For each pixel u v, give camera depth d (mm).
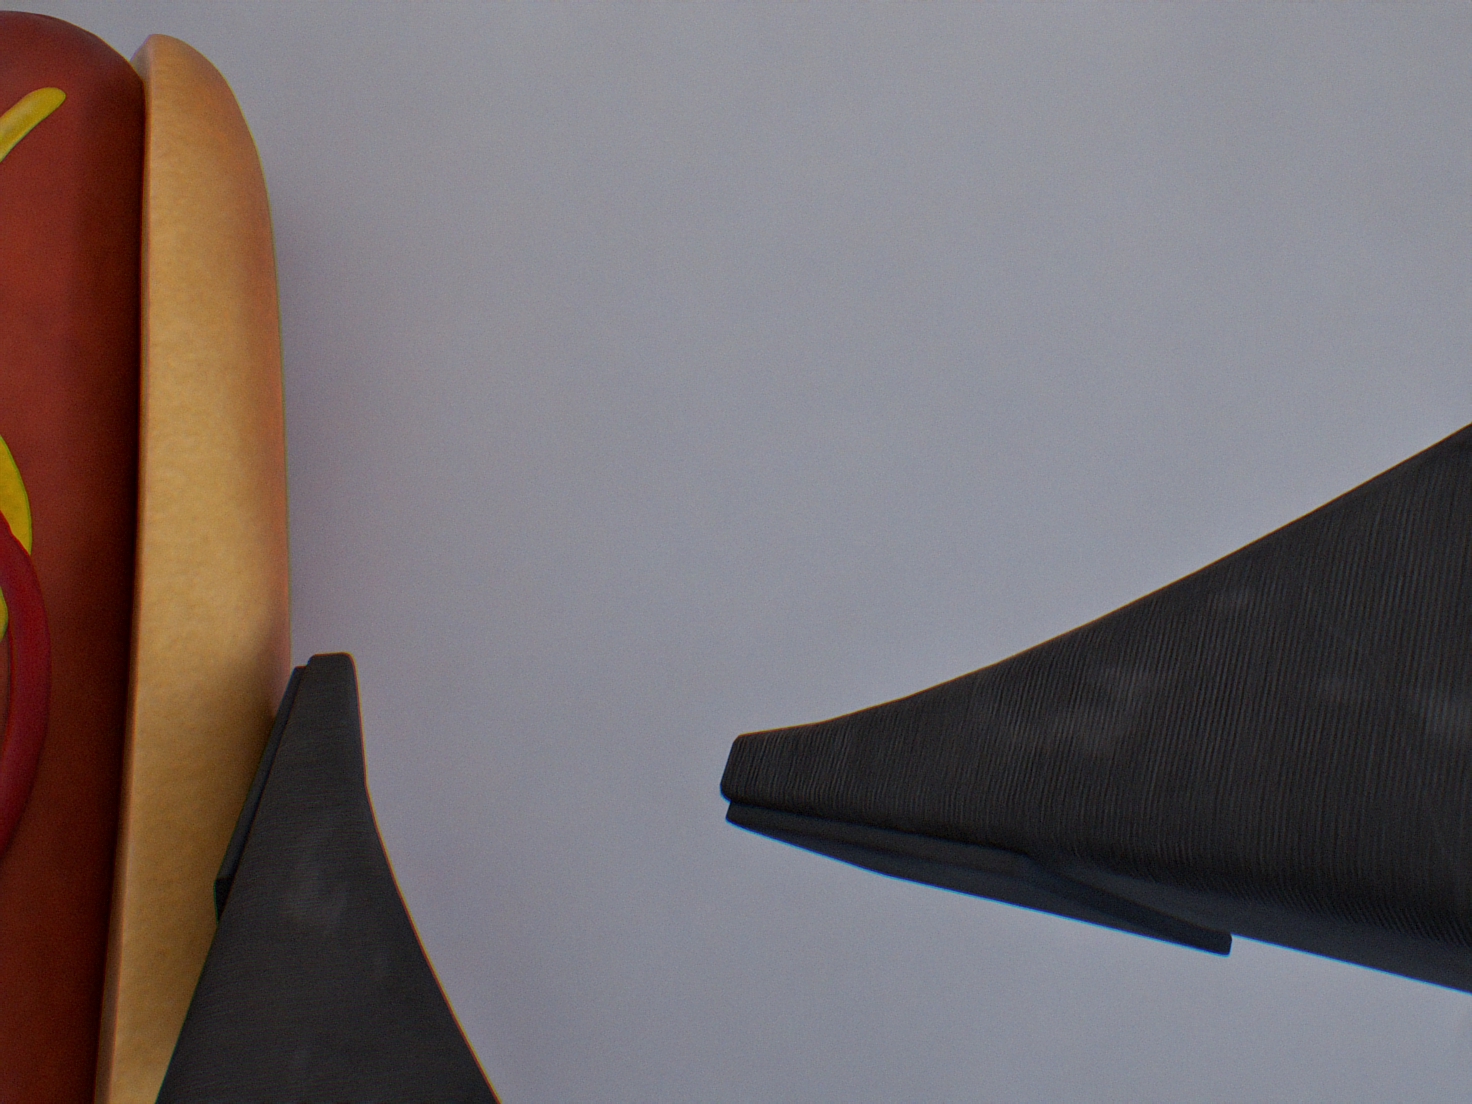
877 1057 215
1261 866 100
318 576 219
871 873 220
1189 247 245
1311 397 242
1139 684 109
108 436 196
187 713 187
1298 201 249
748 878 218
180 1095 153
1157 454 237
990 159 244
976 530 231
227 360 197
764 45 243
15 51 200
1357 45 256
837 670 225
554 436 227
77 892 186
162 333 194
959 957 219
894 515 230
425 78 235
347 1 236
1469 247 251
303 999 160
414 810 214
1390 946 99
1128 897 115
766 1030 214
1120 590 232
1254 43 254
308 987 161
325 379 225
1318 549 105
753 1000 215
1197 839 102
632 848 217
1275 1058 221
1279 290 245
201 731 187
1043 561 231
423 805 215
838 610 226
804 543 228
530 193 234
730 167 238
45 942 183
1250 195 248
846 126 242
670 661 222
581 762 218
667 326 232
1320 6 257
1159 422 238
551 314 230
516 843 215
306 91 233
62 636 189
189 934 183
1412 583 100
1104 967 221
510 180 234
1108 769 108
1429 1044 224
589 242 233
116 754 193
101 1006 188
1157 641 109
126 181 204
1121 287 242
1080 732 110
